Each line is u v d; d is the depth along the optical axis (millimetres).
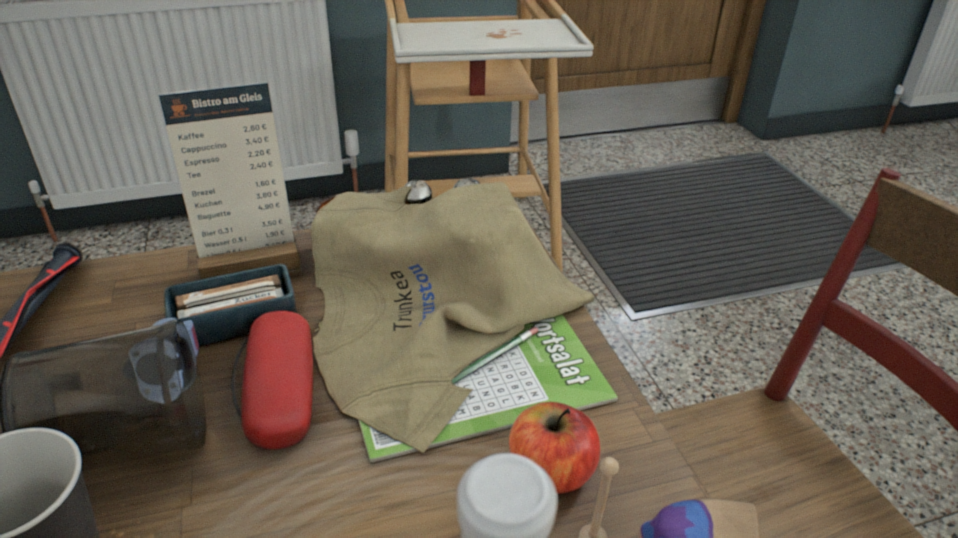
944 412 842
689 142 2835
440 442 608
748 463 958
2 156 2048
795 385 1729
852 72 2800
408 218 792
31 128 1934
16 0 1777
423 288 770
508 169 2586
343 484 576
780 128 2852
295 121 2153
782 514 893
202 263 765
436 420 622
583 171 2614
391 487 575
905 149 2832
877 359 922
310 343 675
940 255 835
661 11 2653
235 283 747
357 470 588
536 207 2397
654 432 627
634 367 1771
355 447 607
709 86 2898
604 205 2406
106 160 2047
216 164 731
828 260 2164
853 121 2947
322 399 652
